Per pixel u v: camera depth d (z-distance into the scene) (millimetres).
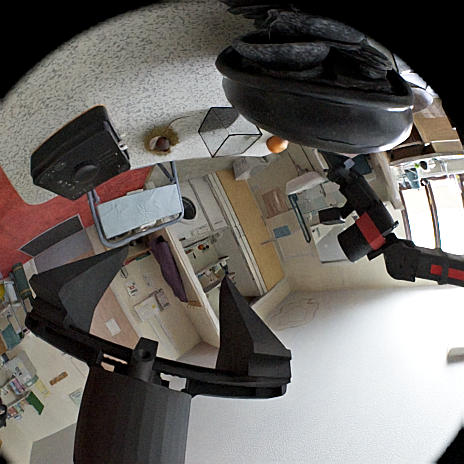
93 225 1989
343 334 1547
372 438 473
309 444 720
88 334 79
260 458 766
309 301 2505
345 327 1619
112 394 51
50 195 201
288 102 74
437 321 738
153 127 212
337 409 868
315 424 853
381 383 803
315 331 1844
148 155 293
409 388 567
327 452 588
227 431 1109
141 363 62
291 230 2555
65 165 128
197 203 2350
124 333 2180
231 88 92
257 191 2648
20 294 1191
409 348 839
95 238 2021
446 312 684
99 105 104
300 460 629
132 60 60
